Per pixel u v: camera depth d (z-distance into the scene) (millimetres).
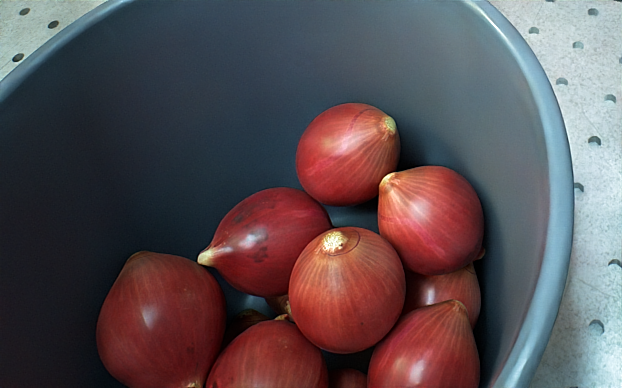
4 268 313
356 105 436
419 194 407
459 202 413
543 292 245
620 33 669
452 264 412
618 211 544
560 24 680
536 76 310
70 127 349
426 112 450
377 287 363
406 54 414
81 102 352
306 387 345
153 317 336
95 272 369
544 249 260
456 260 412
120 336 332
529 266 311
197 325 347
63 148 347
